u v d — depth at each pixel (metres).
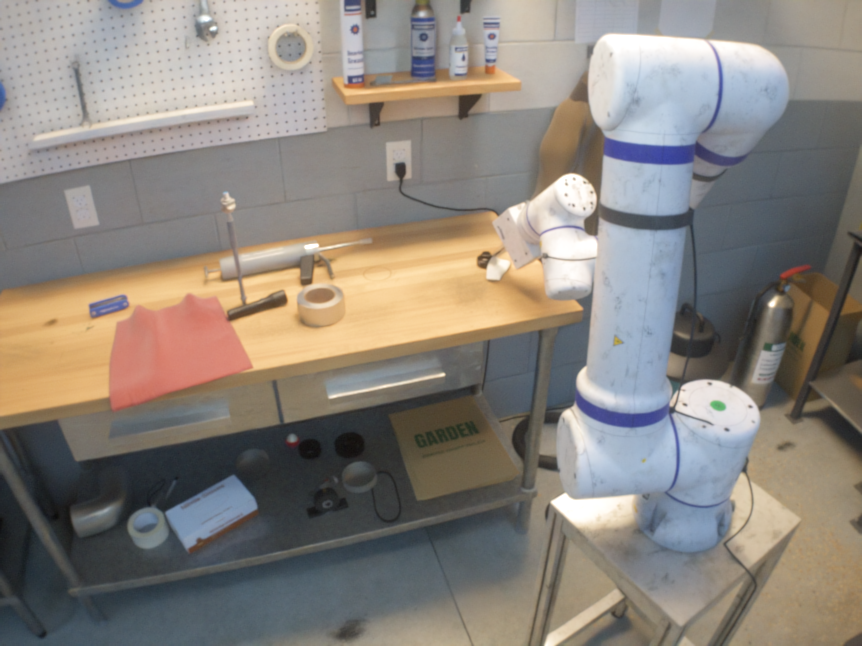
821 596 1.844
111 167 1.613
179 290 1.661
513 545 2.076
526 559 2.029
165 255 1.798
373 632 1.811
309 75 1.634
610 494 1.070
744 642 1.739
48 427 1.966
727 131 0.869
